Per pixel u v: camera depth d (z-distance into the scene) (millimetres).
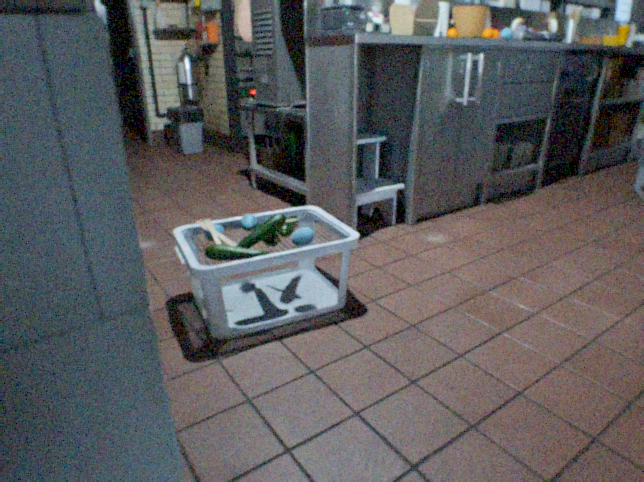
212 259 1381
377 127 2348
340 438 1036
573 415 1088
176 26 4044
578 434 1031
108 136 387
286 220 1462
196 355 1330
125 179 407
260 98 2591
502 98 2423
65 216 387
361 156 2445
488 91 2336
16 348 398
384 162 2367
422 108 2095
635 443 1001
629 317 1495
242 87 4003
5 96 334
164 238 2194
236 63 3839
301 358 1316
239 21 4575
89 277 416
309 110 2153
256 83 2589
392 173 2336
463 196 2570
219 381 1223
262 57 2464
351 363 1293
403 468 957
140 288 448
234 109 3964
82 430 460
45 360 416
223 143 4224
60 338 418
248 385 1209
